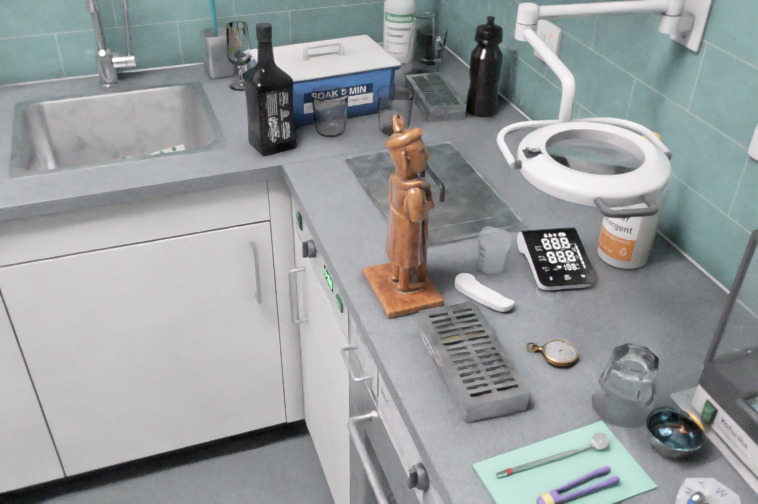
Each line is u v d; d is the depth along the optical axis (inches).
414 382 42.97
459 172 62.02
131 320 68.04
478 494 36.90
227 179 62.30
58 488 79.89
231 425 79.83
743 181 46.99
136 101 75.12
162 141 78.09
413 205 43.63
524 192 60.03
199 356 73.04
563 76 40.17
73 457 75.02
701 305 48.87
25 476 74.35
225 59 76.66
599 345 45.67
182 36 78.40
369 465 49.04
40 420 71.04
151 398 74.04
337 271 51.32
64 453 74.34
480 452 38.98
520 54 70.10
